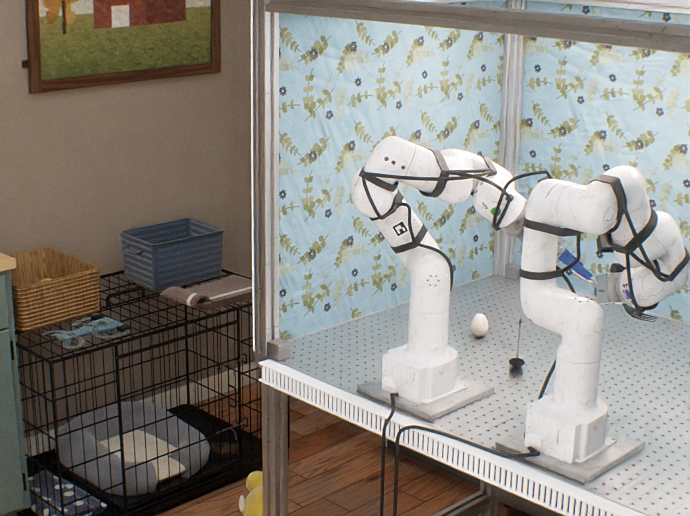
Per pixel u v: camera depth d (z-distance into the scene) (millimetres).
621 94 2699
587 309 1914
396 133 2657
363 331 2609
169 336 4181
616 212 1883
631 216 1921
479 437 2064
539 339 2572
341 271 2620
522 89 2914
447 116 2779
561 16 1731
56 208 3704
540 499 1908
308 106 2434
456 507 3129
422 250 2224
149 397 4166
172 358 4213
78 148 3719
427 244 2259
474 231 2957
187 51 3950
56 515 3243
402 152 2091
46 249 3629
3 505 3245
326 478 3745
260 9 2260
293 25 2353
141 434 3811
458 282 2954
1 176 3526
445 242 2878
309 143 2460
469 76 2808
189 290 3621
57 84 3580
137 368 4099
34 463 3763
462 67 2781
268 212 2362
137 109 3861
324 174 2513
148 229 3845
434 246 2259
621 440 2022
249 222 4358
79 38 3616
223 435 4021
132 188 3917
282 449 2529
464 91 2806
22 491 3286
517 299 2851
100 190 3819
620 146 2730
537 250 1981
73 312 3387
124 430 3829
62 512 3207
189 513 3495
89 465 3538
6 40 3436
